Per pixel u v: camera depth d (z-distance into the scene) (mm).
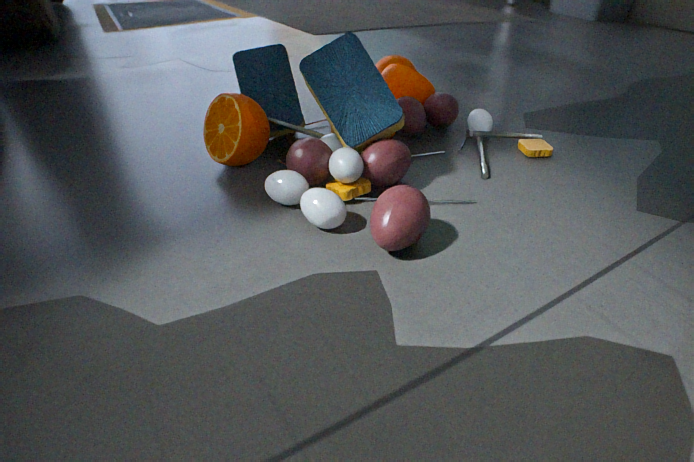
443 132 676
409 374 313
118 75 947
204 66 1001
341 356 324
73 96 818
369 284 388
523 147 621
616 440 274
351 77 478
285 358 320
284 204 480
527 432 279
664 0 1995
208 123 543
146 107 761
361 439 272
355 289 382
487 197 518
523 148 621
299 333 340
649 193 551
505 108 789
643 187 564
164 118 713
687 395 302
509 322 358
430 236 450
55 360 305
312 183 502
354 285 386
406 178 548
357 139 487
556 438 275
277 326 345
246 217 468
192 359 314
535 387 307
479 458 264
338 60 476
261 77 580
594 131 722
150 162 574
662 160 644
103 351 315
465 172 568
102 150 607
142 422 271
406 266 410
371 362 321
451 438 274
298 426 277
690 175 607
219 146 534
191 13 1806
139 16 1747
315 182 501
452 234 454
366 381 307
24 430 260
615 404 296
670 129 766
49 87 868
